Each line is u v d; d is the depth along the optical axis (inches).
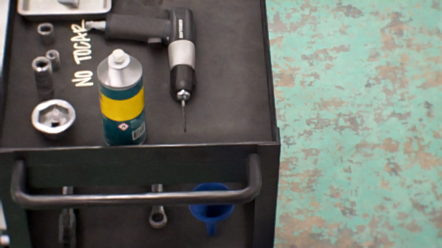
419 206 115.22
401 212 114.74
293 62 127.46
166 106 78.66
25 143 76.50
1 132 76.89
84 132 77.14
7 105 78.58
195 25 83.57
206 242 87.69
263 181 77.33
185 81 78.07
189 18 81.83
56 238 87.80
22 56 81.47
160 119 77.92
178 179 80.04
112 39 82.61
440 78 126.16
